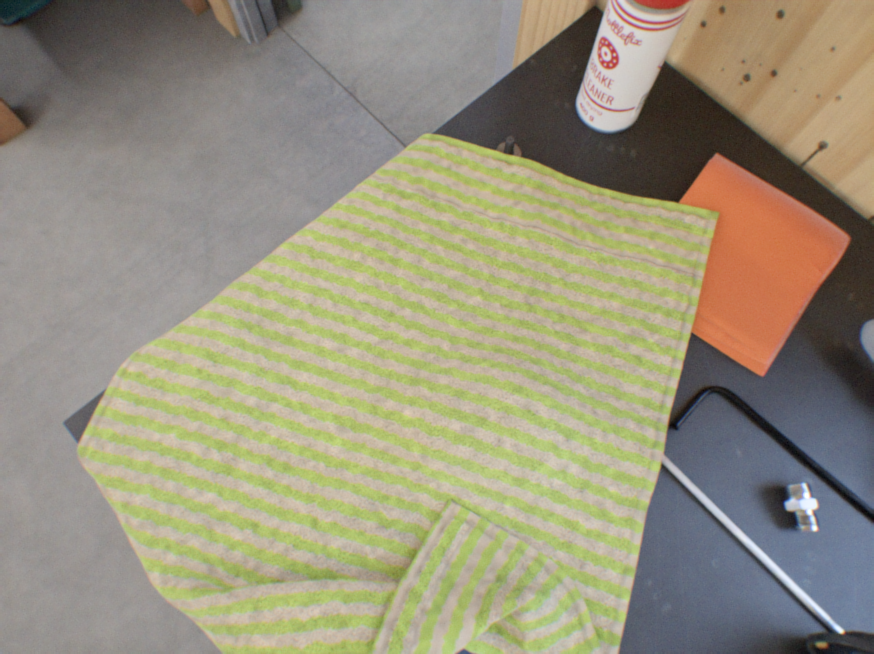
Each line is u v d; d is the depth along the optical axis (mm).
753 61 604
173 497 530
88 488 1435
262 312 578
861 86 541
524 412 517
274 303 582
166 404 553
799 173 626
